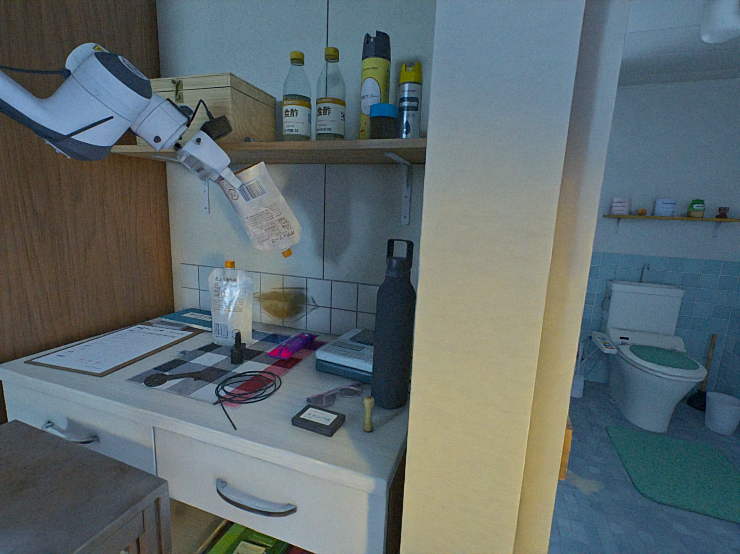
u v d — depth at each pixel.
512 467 0.365
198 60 1.064
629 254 2.523
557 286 0.361
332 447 0.551
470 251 0.346
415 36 0.855
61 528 0.447
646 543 1.367
